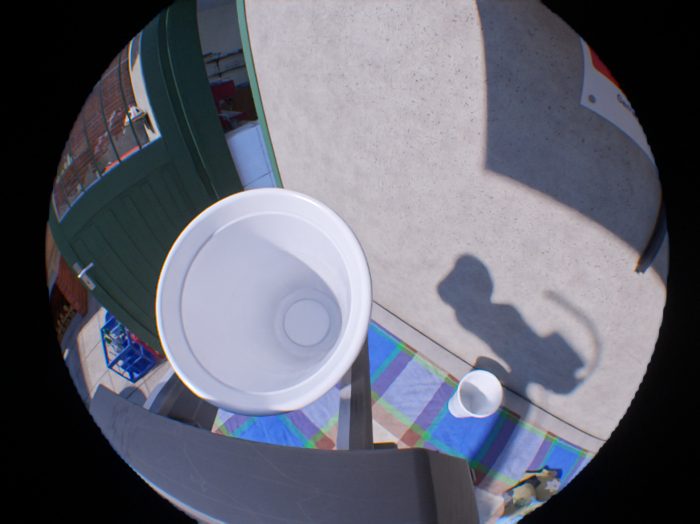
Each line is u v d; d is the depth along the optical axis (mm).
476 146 205
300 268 126
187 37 658
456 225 278
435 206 283
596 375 219
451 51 161
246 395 62
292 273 132
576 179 153
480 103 177
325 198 434
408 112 230
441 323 418
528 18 96
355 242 72
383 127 263
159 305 64
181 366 59
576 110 122
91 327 1565
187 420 57
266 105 381
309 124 342
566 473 211
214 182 1173
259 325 128
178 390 61
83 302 1678
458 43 152
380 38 191
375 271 467
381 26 181
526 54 122
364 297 66
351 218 417
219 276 93
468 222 263
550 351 270
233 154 1306
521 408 348
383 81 224
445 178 251
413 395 395
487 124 185
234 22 3411
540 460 266
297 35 243
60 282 1249
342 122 298
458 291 341
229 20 3297
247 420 369
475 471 287
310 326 147
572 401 275
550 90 128
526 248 227
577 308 211
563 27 74
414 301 436
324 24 212
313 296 155
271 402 58
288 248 107
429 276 367
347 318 82
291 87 315
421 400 387
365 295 66
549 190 178
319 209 76
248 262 105
